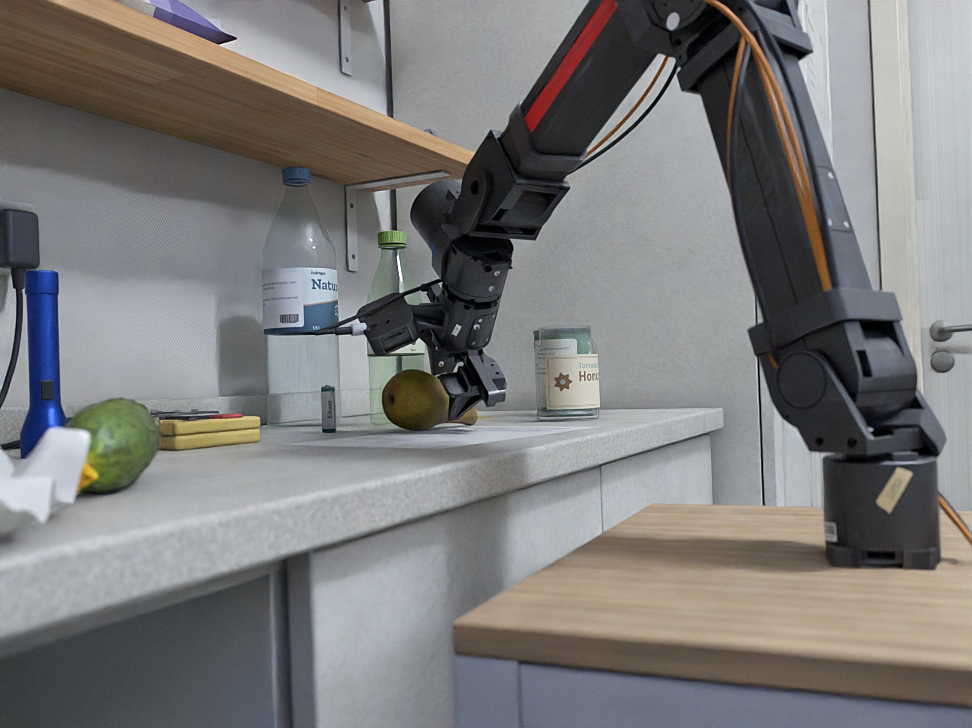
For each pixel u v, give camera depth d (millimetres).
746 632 387
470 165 787
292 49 1278
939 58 2130
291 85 936
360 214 1411
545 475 692
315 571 473
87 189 967
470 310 834
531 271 1366
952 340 2121
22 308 827
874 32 2109
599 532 839
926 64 2143
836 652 356
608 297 1310
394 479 510
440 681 579
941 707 341
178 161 1082
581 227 1328
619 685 390
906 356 530
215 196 1135
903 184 2084
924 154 2146
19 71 835
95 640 540
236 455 698
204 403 1084
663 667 381
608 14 654
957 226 2115
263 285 1098
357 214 1404
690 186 1254
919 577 473
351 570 500
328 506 455
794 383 519
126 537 346
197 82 884
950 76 2119
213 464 626
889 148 2097
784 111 514
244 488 477
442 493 555
